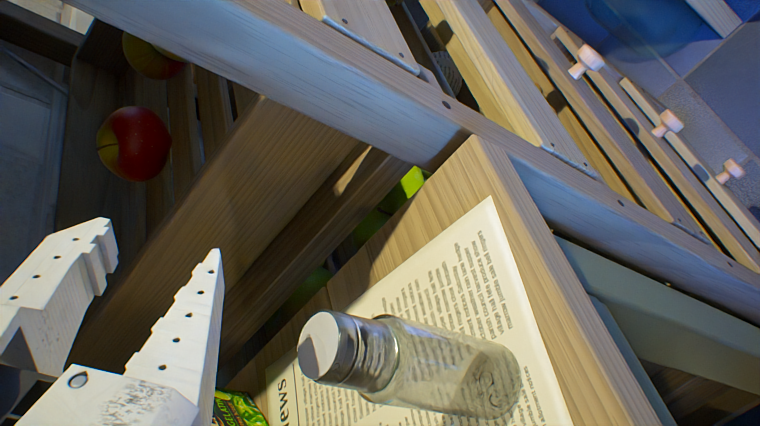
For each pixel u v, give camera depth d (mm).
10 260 628
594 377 262
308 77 319
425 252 358
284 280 447
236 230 440
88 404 150
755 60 1175
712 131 1195
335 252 991
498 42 598
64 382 155
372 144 362
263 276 458
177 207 417
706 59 1248
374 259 391
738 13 1226
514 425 283
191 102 656
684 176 784
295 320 436
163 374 166
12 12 801
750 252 719
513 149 407
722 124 1188
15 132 741
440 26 693
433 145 374
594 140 735
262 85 316
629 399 259
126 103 816
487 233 328
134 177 627
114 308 465
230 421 400
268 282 450
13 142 729
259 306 460
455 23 573
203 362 171
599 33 1463
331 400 382
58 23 846
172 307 188
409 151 373
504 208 325
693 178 822
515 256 311
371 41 363
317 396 393
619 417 250
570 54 1040
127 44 649
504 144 402
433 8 712
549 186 428
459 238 342
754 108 1150
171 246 435
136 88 808
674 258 537
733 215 914
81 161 719
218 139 560
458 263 337
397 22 759
